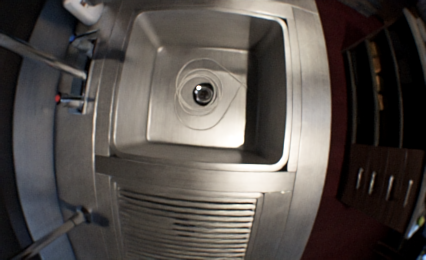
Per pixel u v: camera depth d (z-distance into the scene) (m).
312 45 0.280
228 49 0.443
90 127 0.273
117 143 0.282
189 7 0.283
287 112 0.276
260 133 0.414
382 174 0.661
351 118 1.131
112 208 0.268
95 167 0.270
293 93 0.276
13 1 0.083
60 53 0.262
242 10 0.283
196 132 0.436
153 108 0.438
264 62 0.406
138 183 0.271
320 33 0.281
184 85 0.440
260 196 0.270
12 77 0.145
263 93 0.410
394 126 0.804
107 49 0.279
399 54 0.540
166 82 0.441
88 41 0.255
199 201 0.311
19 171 0.161
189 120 0.437
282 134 0.287
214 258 0.268
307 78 0.277
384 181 0.627
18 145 0.166
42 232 0.181
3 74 0.121
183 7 0.283
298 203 0.268
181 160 0.273
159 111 0.438
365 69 0.984
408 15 0.307
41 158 0.230
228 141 0.435
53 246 0.197
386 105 0.764
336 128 1.173
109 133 0.273
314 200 0.268
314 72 0.278
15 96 0.155
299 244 0.264
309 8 0.284
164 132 0.436
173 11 0.289
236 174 0.271
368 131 1.072
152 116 0.437
